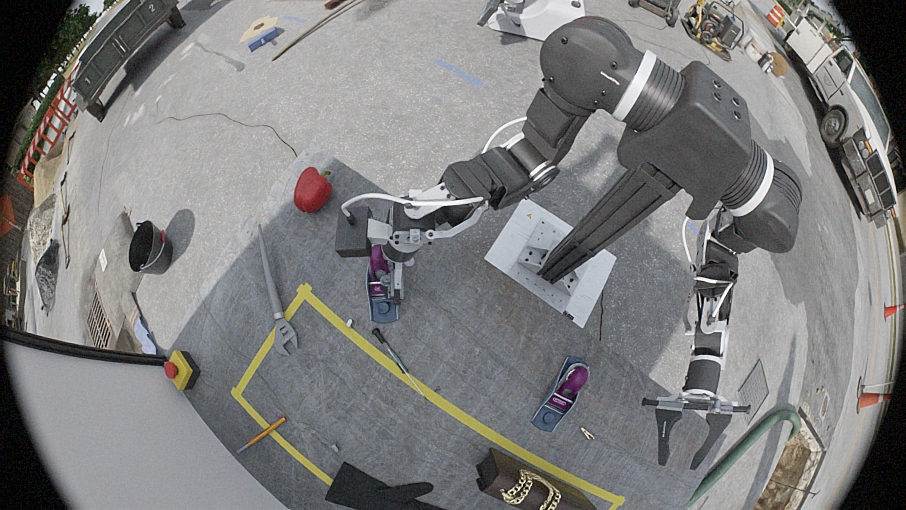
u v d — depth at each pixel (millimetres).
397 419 543
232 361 559
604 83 274
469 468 517
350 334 584
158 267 1313
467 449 528
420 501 492
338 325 588
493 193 448
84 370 241
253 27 2057
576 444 527
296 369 562
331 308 596
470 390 560
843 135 1426
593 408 547
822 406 1081
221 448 485
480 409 550
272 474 494
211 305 590
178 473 307
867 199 1245
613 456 516
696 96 208
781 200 211
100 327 1270
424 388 560
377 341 582
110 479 143
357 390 556
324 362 568
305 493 487
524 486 388
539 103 370
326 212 649
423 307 600
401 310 598
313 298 601
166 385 486
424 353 577
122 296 1290
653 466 501
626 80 255
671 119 244
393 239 420
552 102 354
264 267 584
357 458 518
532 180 470
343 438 528
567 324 593
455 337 586
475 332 589
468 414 547
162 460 297
